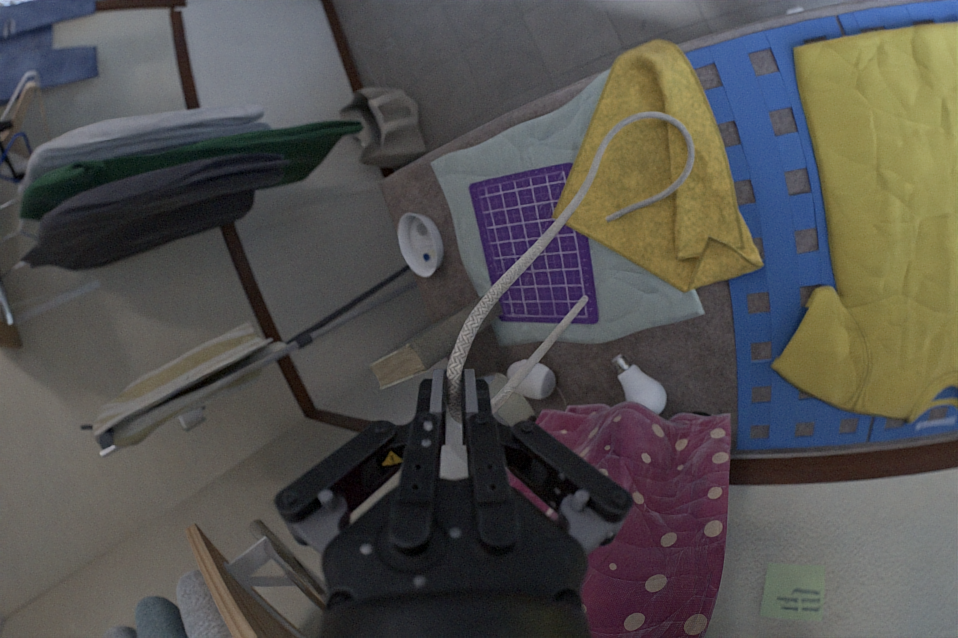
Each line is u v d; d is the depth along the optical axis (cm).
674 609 15.0
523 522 10.3
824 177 26.3
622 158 40.2
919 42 11.9
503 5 112.6
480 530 9.3
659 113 33.8
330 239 148.1
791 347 34.4
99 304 77.8
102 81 73.8
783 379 37.0
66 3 41.1
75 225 46.4
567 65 111.7
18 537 41.9
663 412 50.3
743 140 30.9
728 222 34.8
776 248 33.0
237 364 67.3
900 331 24.1
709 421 29.2
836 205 26.2
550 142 44.9
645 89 35.0
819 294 30.6
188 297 101.4
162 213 79.3
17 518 43.8
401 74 152.1
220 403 105.3
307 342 101.8
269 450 109.5
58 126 63.9
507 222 53.6
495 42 121.9
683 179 35.7
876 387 27.7
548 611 6.1
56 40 55.7
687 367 45.6
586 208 45.6
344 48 159.1
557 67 114.1
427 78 145.8
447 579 8.5
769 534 30.9
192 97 101.2
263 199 125.7
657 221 40.8
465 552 9.3
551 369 60.0
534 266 53.9
